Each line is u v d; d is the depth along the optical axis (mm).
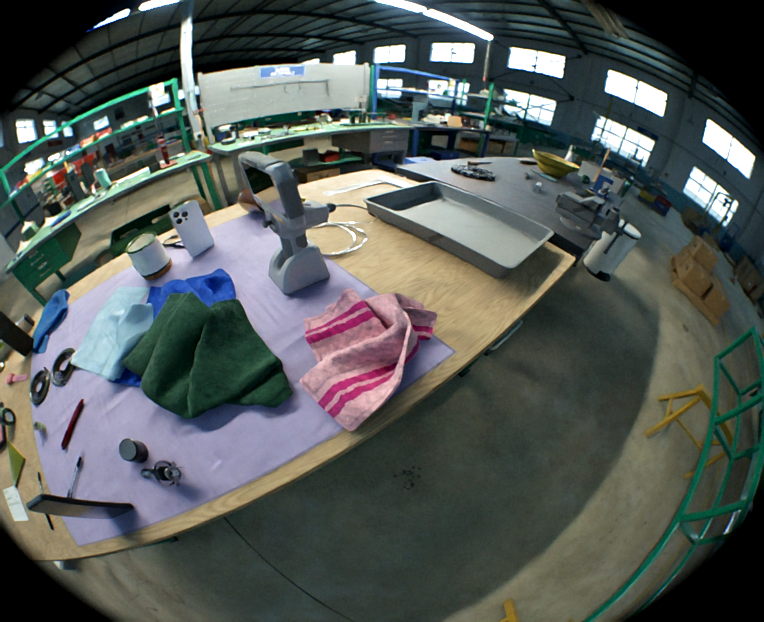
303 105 1855
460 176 925
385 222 626
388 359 360
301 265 426
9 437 158
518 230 641
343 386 318
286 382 334
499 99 2667
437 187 739
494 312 444
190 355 329
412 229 576
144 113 12200
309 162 2791
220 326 354
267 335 399
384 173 889
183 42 548
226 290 433
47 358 323
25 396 247
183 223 455
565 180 1184
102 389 308
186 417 286
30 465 150
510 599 417
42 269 927
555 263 557
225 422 305
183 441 278
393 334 333
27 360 307
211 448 278
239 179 1652
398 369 317
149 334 342
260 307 436
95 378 318
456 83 2359
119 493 200
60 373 305
